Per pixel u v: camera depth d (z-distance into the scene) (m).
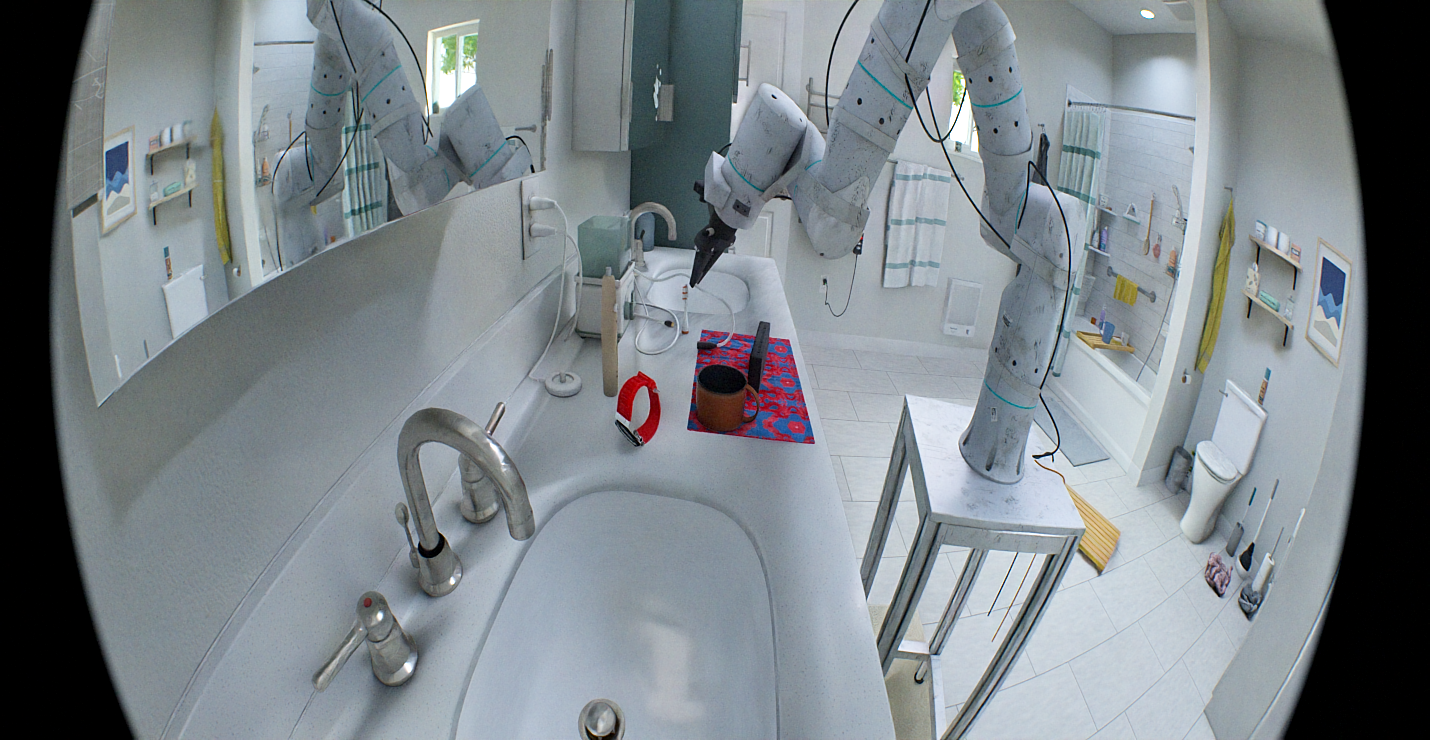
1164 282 1.882
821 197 0.614
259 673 0.122
